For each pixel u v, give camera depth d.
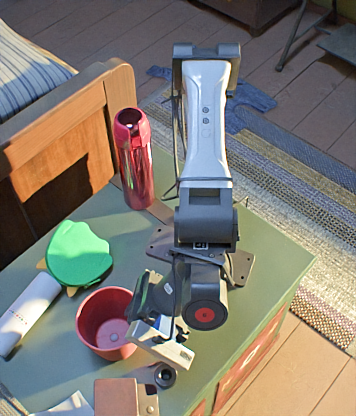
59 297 0.882
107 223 0.971
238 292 0.879
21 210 1.041
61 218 1.174
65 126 0.986
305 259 0.914
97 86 0.991
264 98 1.871
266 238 0.942
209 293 0.567
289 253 0.922
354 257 1.476
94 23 2.204
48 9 2.283
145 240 0.947
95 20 2.217
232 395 1.255
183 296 0.596
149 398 0.767
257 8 1.960
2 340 0.789
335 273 1.442
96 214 0.984
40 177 1.029
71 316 0.860
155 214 0.978
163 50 2.074
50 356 0.819
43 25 2.208
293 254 0.920
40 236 1.148
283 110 1.848
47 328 0.848
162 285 0.674
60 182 1.092
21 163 0.947
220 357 0.812
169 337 0.578
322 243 1.503
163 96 1.899
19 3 2.325
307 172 1.665
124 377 0.796
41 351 0.824
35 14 2.263
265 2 1.962
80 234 0.888
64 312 0.865
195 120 0.627
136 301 0.691
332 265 1.458
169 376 0.788
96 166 1.164
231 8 2.043
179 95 0.783
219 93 0.634
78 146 1.069
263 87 1.924
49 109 0.916
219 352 0.817
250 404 1.240
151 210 0.984
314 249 1.491
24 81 0.978
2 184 0.952
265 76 1.962
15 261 0.926
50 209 1.119
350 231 1.525
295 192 1.617
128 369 0.804
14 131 0.886
